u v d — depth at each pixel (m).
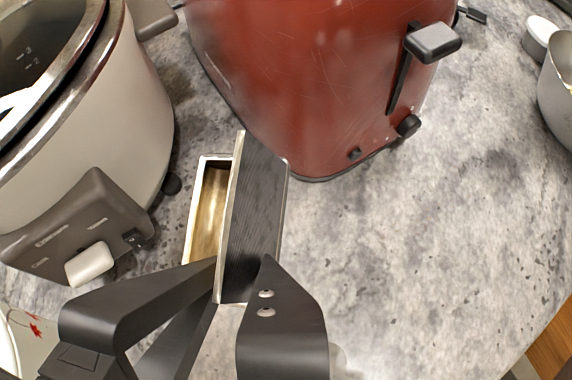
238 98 0.286
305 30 0.159
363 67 0.187
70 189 0.180
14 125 0.131
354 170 0.313
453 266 0.271
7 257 0.162
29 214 0.166
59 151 0.158
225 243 0.115
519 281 0.261
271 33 0.171
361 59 0.180
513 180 0.305
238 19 0.187
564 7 0.440
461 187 0.303
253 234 0.133
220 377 0.237
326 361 0.061
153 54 0.392
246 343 0.064
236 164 0.122
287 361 0.062
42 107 0.143
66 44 0.151
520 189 0.300
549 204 0.292
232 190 0.120
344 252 0.281
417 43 0.163
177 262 0.279
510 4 0.446
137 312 0.076
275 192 0.152
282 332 0.067
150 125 0.238
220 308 0.262
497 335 0.242
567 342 0.982
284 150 0.271
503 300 0.255
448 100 0.349
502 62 0.379
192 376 0.237
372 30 0.166
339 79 0.188
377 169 0.313
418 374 0.234
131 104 0.206
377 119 0.250
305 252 0.281
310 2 0.148
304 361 0.062
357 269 0.274
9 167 0.135
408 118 0.278
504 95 0.354
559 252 0.269
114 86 0.183
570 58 0.326
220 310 0.261
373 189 0.305
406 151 0.321
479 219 0.289
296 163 0.278
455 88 0.357
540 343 0.998
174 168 0.319
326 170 0.283
